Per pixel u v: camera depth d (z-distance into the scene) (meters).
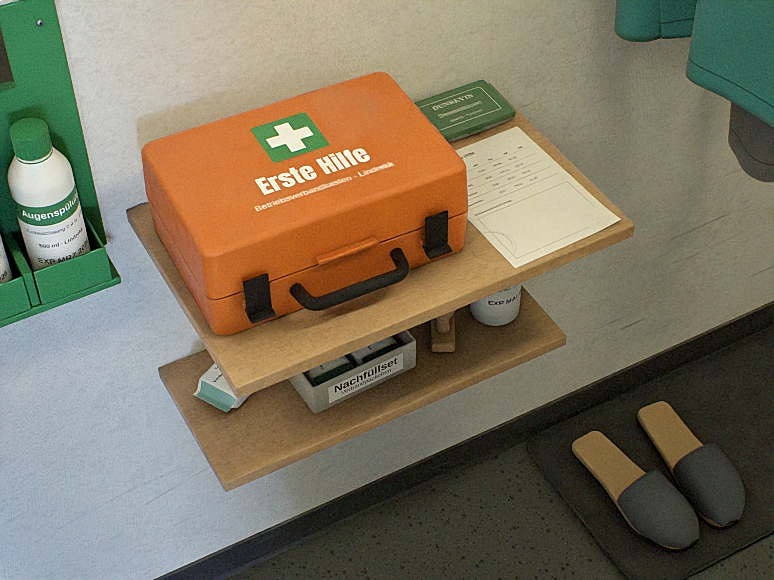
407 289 1.474
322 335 1.426
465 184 1.444
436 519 2.221
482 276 1.486
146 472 1.899
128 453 1.855
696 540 2.152
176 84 1.501
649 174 2.043
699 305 2.357
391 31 1.608
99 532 1.932
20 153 1.388
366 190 1.401
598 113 1.893
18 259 1.474
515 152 1.639
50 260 1.473
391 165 1.430
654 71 1.895
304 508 2.150
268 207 1.384
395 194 1.403
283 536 2.160
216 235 1.355
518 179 1.603
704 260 2.273
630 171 2.014
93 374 1.724
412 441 2.181
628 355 2.345
